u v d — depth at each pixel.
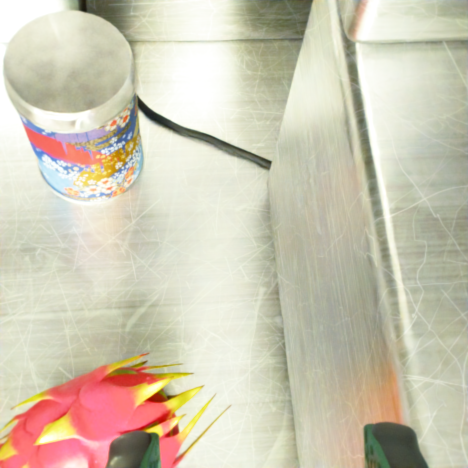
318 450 0.359
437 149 0.263
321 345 0.339
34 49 0.411
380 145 0.262
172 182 0.513
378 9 0.257
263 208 0.509
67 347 0.457
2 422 0.435
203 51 0.564
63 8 0.521
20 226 0.490
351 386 0.286
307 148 0.351
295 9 0.542
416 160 0.260
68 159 0.441
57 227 0.491
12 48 0.410
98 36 0.418
